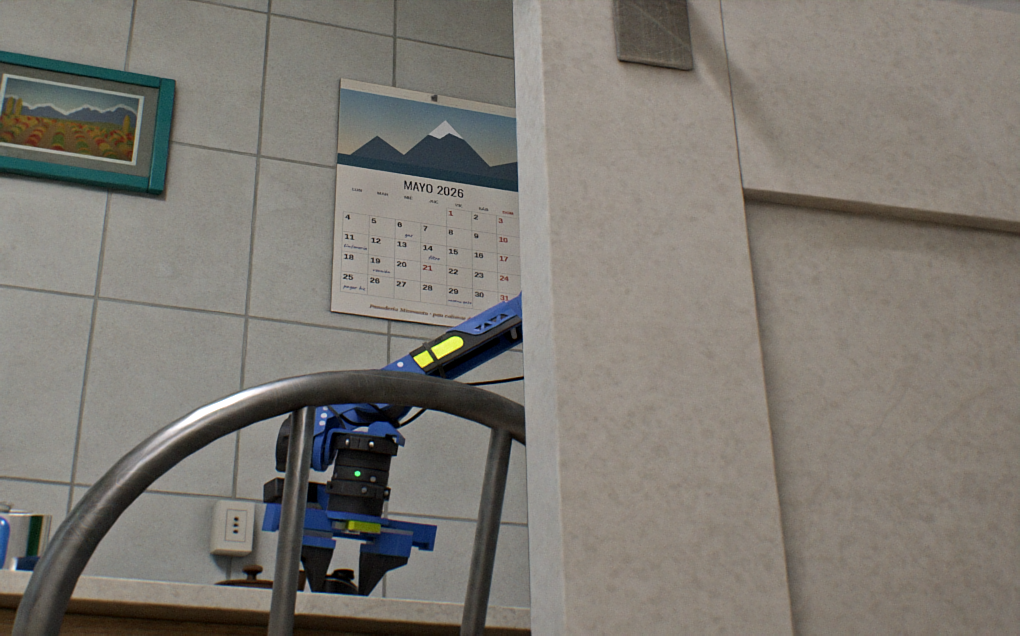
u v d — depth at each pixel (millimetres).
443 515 2275
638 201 847
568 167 847
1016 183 926
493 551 1043
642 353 798
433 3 2767
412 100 2635
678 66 900
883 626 768
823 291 865
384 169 2545
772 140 894
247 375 2284
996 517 818
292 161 2501
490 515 1048
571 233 825
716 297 828
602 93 880
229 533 2119
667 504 757
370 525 1740
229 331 2311
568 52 889
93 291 2270
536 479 775
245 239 2398
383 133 2580
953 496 818
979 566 800
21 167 2310
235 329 2316
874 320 864
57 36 2471
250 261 2383
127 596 1337
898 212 900
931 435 834
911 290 881
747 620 736
